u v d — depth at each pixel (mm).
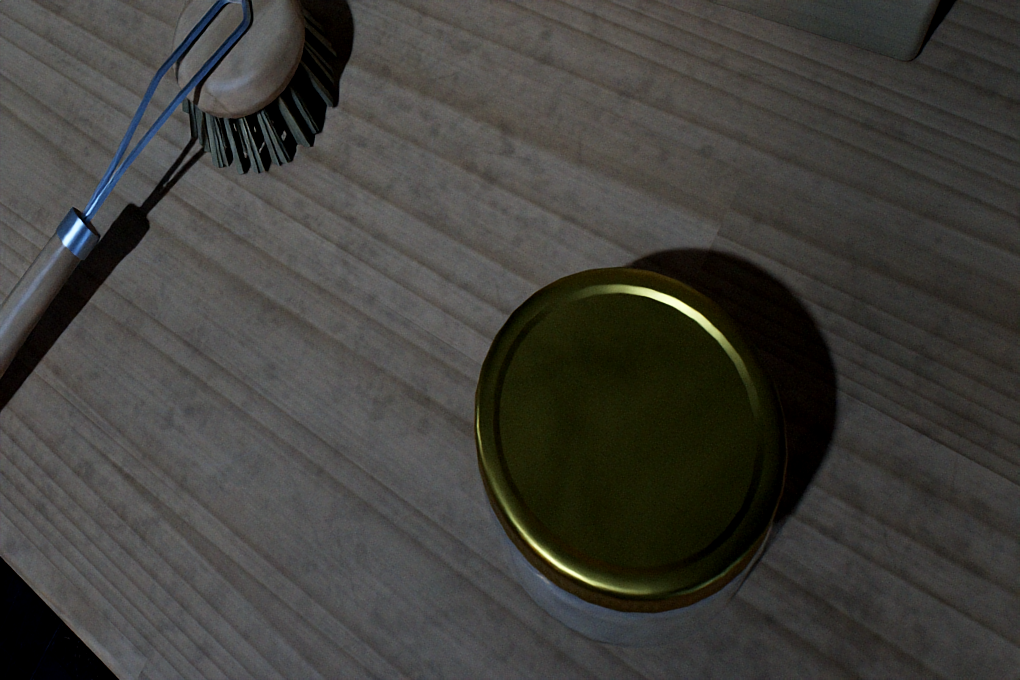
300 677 297
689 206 302
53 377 365
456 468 301
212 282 354
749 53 312
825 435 268
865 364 271
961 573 247
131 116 394
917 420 262
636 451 231
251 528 318
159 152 383
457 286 320
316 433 321
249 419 331
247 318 344
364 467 311
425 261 327
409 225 334
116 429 348
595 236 310
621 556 225
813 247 286
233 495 324
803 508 265
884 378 268
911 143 286
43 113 412
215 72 339
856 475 263
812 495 265
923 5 274
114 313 365
